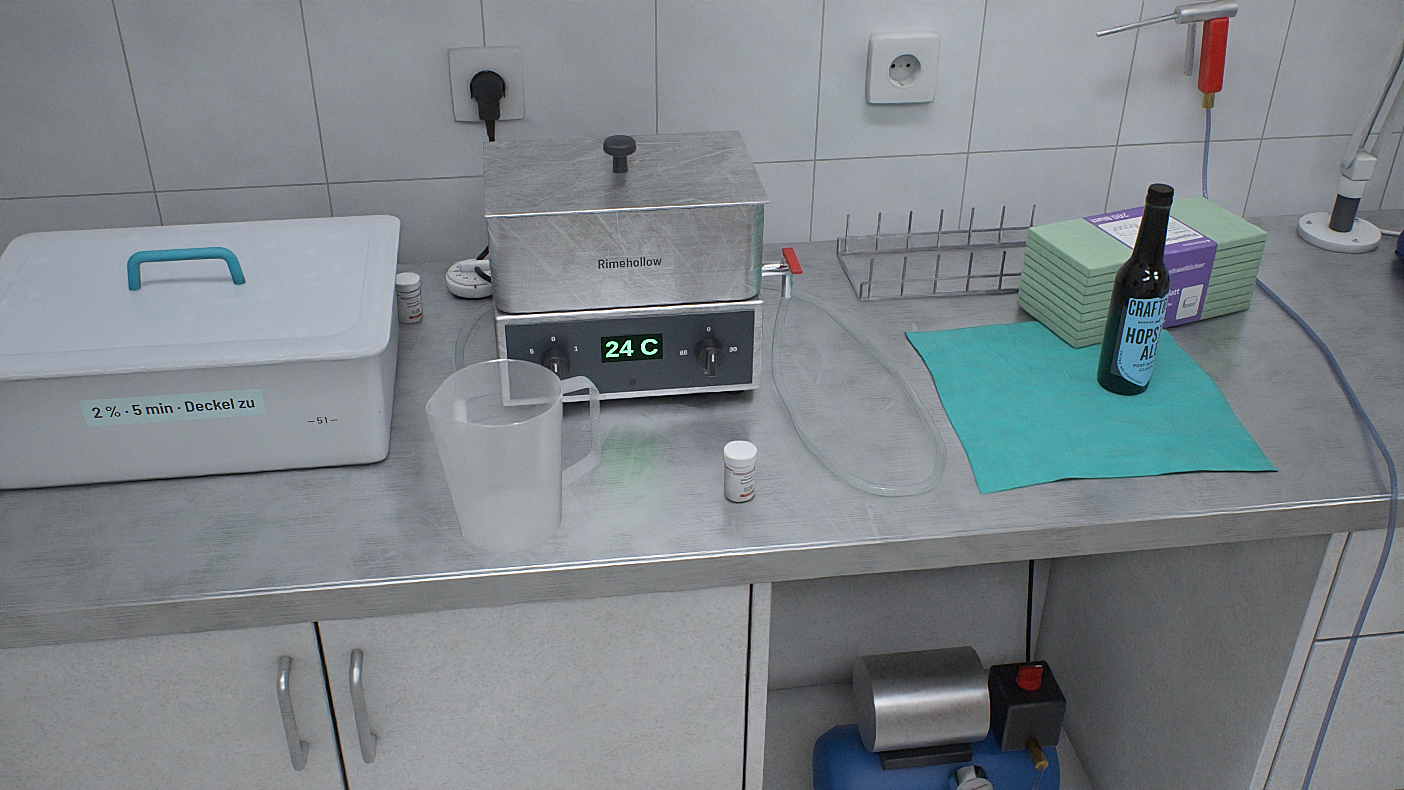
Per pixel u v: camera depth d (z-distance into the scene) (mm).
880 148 1727
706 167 1381
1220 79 1676
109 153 1591
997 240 1760
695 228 1319
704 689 1343
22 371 1215
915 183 1760
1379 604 1416
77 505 1271
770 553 1227
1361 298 1637
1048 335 1554
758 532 1247
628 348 1376
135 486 1297
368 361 1261
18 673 1213
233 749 1297
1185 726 1693
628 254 1324
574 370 1382
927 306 1610
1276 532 1302
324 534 1239
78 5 1499
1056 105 1730
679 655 1314
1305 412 1425
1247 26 1709
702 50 1626
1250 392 1457
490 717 1322
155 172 1610
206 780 1314
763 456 1349
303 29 1547
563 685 1314
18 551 1214
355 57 1572
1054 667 2119
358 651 1252
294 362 1250
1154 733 1782
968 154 1749
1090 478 1323
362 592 1185
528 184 1341
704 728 1372
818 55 1650
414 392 1441
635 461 1340
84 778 1290
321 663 1262
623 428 1388
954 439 1377
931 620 2130
